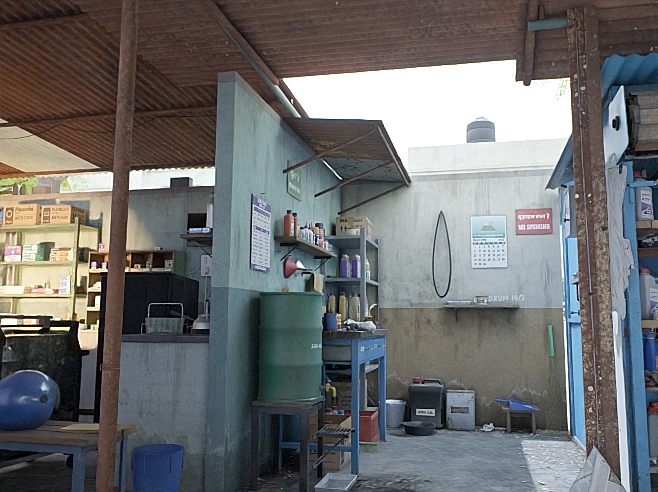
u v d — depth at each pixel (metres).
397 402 5.140
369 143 4.247
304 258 4.351
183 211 5.922
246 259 3.259
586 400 2.525
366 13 3.135
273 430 3.460
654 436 2.874
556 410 4.705
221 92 3.172
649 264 4.769
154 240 5.958
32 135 4.856
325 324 3.618
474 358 5.099
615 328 3.078
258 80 4.022
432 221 5.329
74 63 3.931
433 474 3.453
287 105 4.297
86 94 4.403
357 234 4.841
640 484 2.625
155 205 6.004
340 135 4.139
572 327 4.468
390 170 5.033
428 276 5.277
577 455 3.946
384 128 3.900
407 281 5.315
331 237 4.785
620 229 2.718
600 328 2.542
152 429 3.069
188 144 5.446
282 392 3.125
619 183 2.760
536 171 5.171
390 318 5.310
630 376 2.724
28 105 4.648
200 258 5.816
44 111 4.739
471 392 5.011
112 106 4.600
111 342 2.109
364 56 3.621
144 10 3.127
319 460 3.121
